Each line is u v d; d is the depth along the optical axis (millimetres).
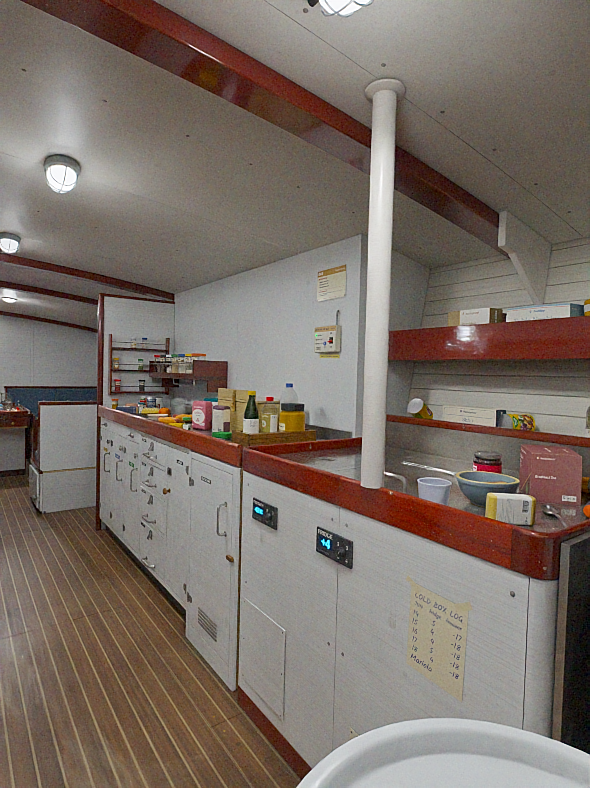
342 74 1124
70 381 7351
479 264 2159
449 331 1854
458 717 989
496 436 1692
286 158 1544
